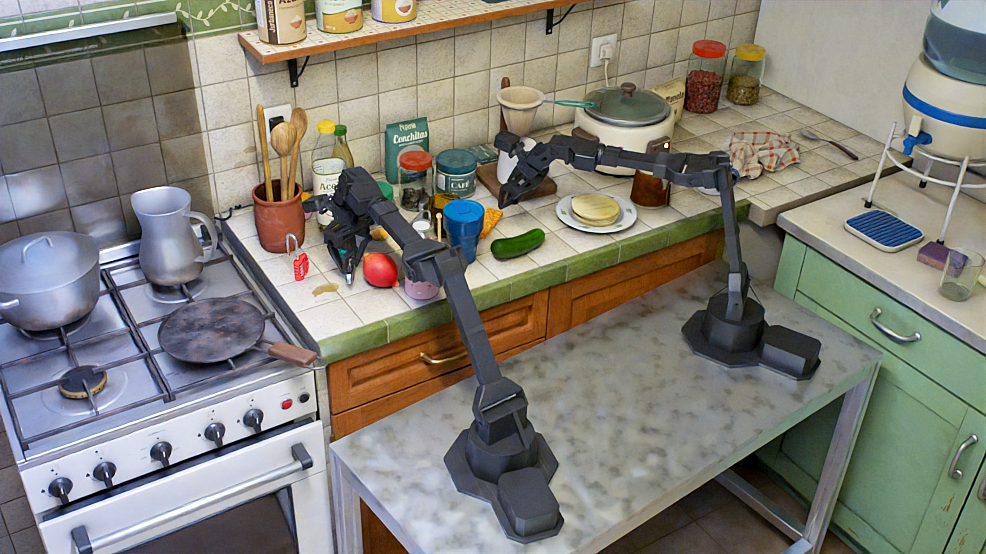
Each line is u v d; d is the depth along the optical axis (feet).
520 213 7.789
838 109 9.293
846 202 8.166
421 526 5.731
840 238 7.691
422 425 6.437
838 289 7.815
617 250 7.417
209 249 7.481
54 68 6.486
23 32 6.276
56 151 6.770
